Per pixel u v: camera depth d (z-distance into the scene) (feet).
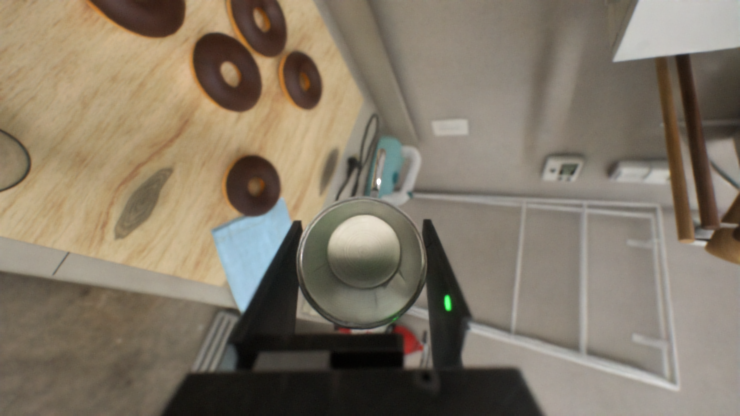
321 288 0.519
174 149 1.149
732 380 2.364
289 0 1.611
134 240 1.058
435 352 0.417
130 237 1.045
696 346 2.531
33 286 2.746
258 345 0.285
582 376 2.734
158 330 3.810
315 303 0.463
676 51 0.824
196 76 1.129
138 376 3.650
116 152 0.983
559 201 3.332
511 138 2.775
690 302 2.675
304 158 1.868
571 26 1.730
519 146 2.848
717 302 2.605
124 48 0.973
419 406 0.221
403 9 1.923
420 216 4.223
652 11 0.755
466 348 3.217
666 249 2.923
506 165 3.198
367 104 2.568
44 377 2.879
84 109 0.899
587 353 2.795
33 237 0.830
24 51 0.780
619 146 2.484
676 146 1.013
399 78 2.482
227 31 1.299
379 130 2.848
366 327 0.455
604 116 2.248
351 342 0.288
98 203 0.954
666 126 1.067
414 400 0.225
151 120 1.067
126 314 3.461
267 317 0.337
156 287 1.145
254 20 1.286
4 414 2.665
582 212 3.266
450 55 2.139
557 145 2.686
